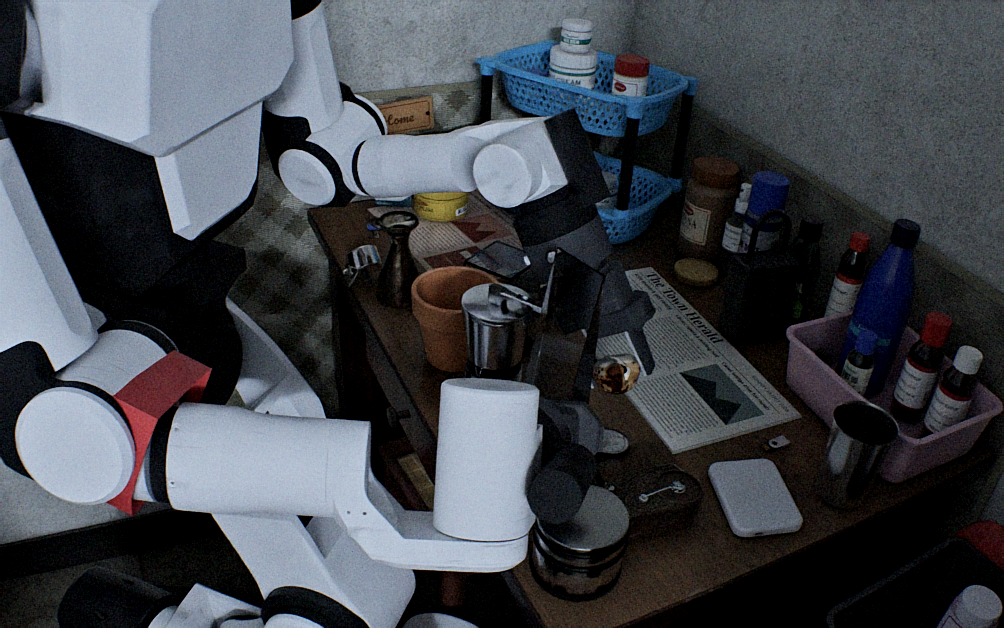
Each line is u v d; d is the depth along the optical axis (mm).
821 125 1139
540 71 1351
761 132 1263
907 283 932
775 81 1209
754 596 1385
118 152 573
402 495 1513
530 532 813
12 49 457
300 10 823
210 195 668
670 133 1479
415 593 1623
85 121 527
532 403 533
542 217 832
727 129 1327
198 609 1170
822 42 1102
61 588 1546
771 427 964
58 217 615
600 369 876
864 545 1113
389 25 1338
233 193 701
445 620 1340
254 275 1459
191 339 749
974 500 977
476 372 902
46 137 557
